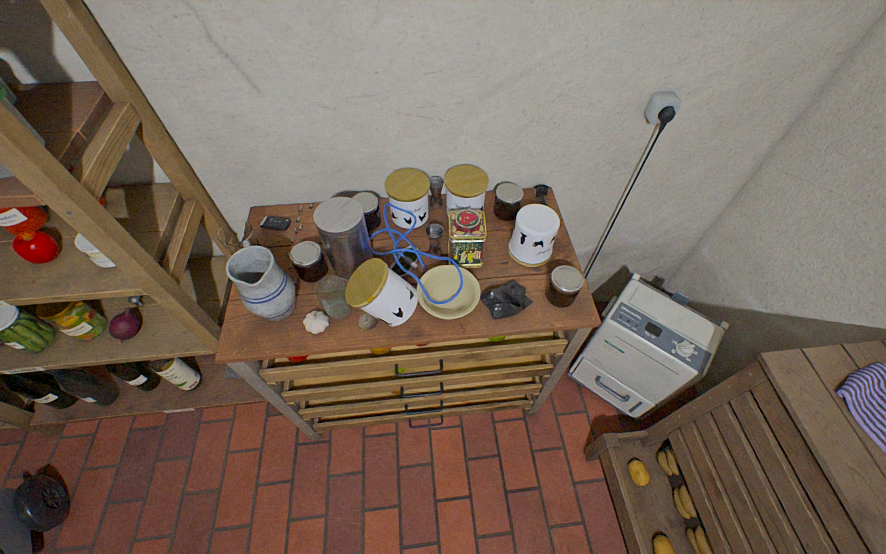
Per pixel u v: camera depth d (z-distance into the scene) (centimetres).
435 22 85.0
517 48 91.4
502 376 124.0
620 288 187.2
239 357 90.9
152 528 139.4
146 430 157.8
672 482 134.6
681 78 102.4
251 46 84.7
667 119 104.0
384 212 112.3
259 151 105.5
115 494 145.1
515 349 108.1
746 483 96.8
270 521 141.3
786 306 126.0
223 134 100.3
